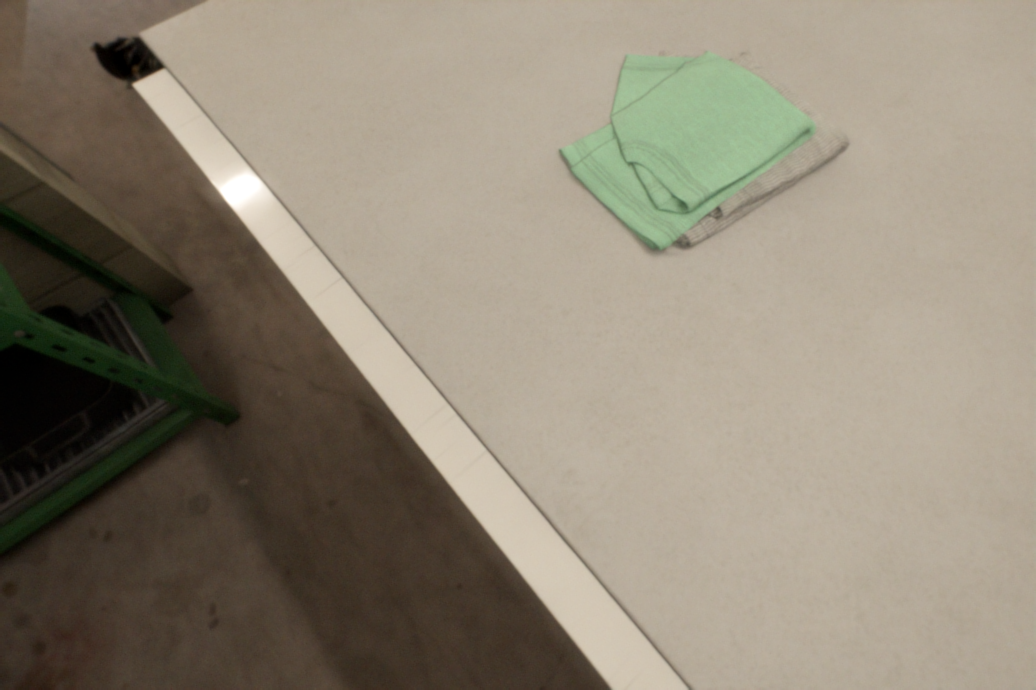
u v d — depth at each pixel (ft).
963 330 1.069
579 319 1.101
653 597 0.888
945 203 1.193
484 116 1.336
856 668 0.841
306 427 3.888
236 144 1.318
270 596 3.439
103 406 3.267
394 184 1.256
